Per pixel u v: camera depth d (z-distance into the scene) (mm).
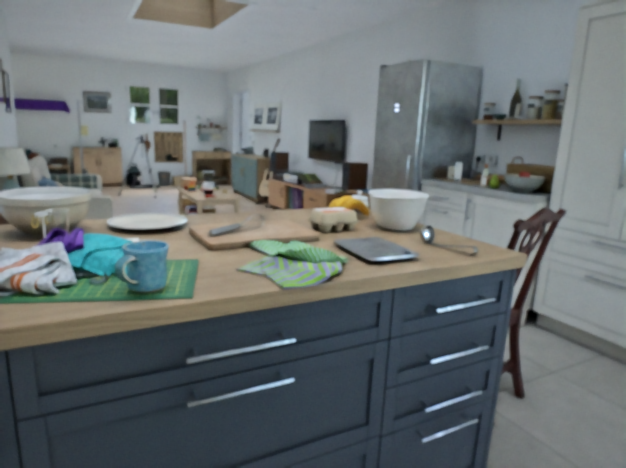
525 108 3454
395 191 1701
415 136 3616
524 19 3406
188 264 1097
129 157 9314
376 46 5072
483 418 1433
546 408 2086
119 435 885
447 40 4118
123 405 868
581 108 2610
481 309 1311
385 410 1212
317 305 1032
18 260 910
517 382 2163
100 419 852
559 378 2356
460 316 1274
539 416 2023
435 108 3616
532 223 1753
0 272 863
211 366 939
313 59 6392
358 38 5373
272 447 1069
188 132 9765
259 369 996
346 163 5114
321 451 1135
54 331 762
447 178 3694
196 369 924
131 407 876
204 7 5529
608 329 2555
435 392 1306
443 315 1239
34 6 4784
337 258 1130
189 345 914
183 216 1698
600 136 2525
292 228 1459
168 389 905
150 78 9178
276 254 1123
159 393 897
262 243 1250
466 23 3907
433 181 3544
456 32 4015
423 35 4391
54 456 834
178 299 878
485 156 3817
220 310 899
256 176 7535
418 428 1293
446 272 1179
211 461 998
